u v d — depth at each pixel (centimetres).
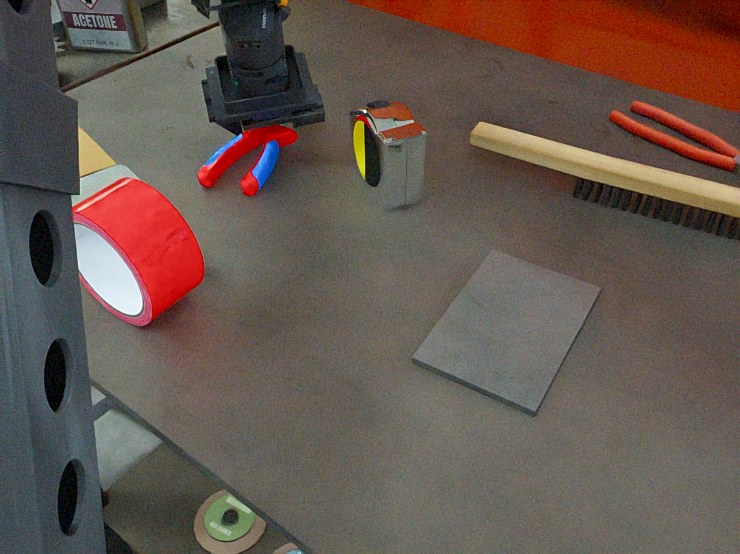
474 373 52.6
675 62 91.2
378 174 67.3
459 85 88.2
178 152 77.3
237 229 67.0
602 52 96.4
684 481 46.4
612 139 78.2
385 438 49.2
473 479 46.7
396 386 52.6
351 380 53.1
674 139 75.4
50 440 14.4
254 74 67.9
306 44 97.8
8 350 13.3
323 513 45.0
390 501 45.6
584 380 52.8
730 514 44.7
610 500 45.5
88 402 16.5
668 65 91.9
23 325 13.4
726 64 87.5
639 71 94.7
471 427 49.8
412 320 57.7
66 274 15.5
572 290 59.2
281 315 58.3
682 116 81.6
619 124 79.6
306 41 98.5
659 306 58.6
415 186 68.1
